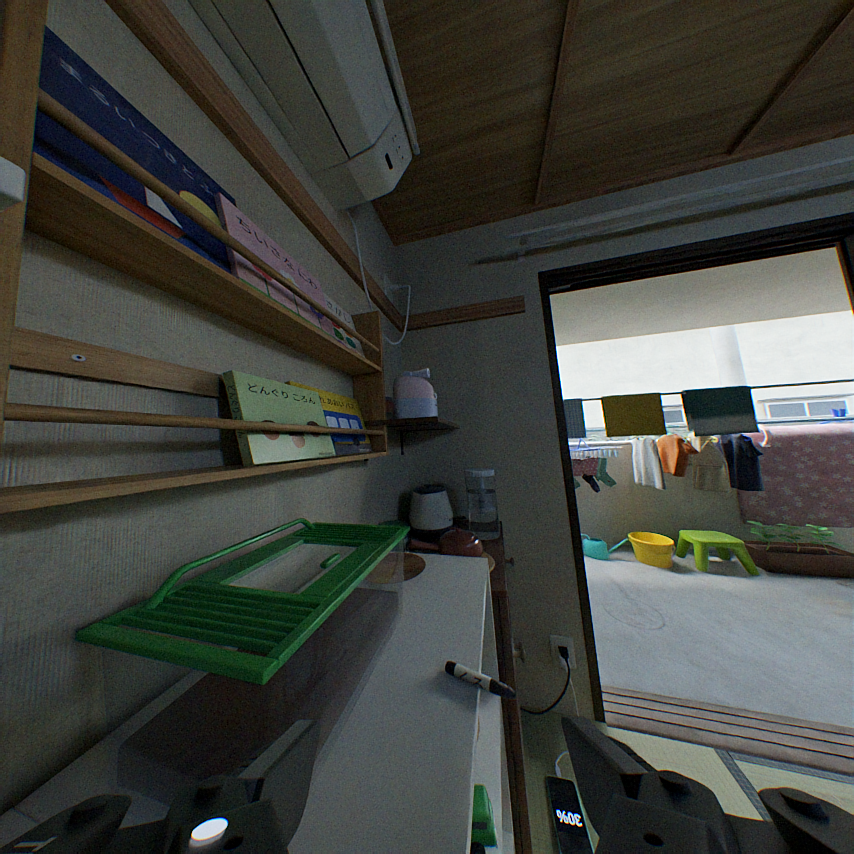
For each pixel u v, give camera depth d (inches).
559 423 35.23
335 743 7.64
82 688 8.25
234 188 15.34
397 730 7.91
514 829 17.72
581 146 31.11
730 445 68.19
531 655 33.79
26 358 7.64
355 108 18.66
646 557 67.90
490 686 8.93
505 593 18.99
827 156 30.50
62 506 8.22
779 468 71.17
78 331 8.90
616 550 77.16
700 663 38.57
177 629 6.74
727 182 32.81
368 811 6.19
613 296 61.92
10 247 5.83
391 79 21.49
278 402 14.64
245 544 10.50
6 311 5.71
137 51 11.34
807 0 21.13
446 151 31.04
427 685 9.34
